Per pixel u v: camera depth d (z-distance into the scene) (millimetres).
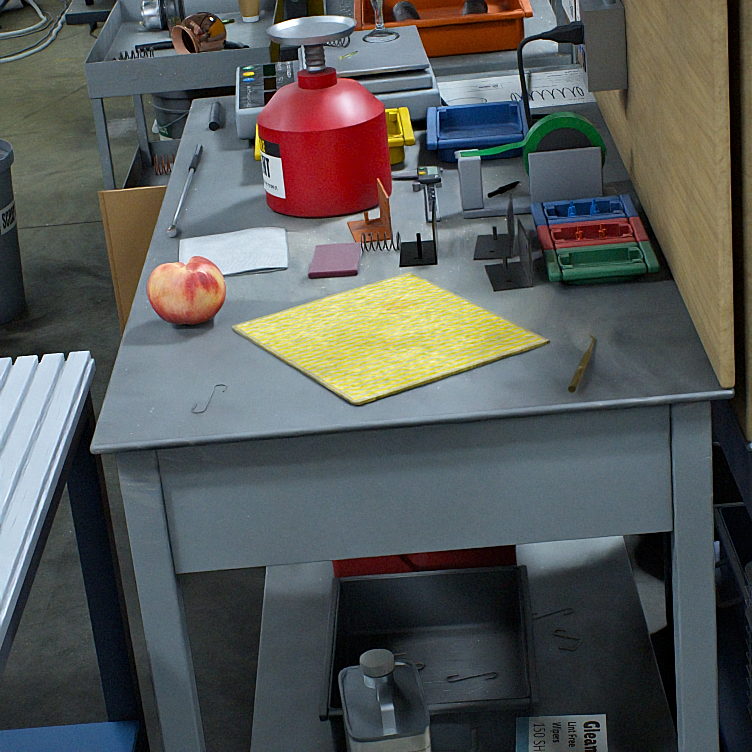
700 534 2146
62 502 3988
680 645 2203
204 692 3266
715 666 2215
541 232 2491
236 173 2944
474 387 2120
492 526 2147
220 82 4710
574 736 2529
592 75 2644
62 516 3928
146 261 2609
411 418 2063
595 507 2139
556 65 3513
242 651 3377
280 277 2501
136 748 2742
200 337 2332
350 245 2563
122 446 2070
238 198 2827
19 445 2343
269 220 2720
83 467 2619
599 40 2625
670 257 2366
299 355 2241
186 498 2129
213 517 2138
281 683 2899
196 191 2878
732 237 2126
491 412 2060
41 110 6957
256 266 2525
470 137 2869
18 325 4963
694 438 2099
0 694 3320
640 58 2488
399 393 2124
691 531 2144
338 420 2072
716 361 2065
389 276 2467
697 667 2214
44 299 5124
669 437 2106
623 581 3085
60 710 3255
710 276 2054
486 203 2657
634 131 2624
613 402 2056
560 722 2561
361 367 2187
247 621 3471
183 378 2219
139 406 2156
